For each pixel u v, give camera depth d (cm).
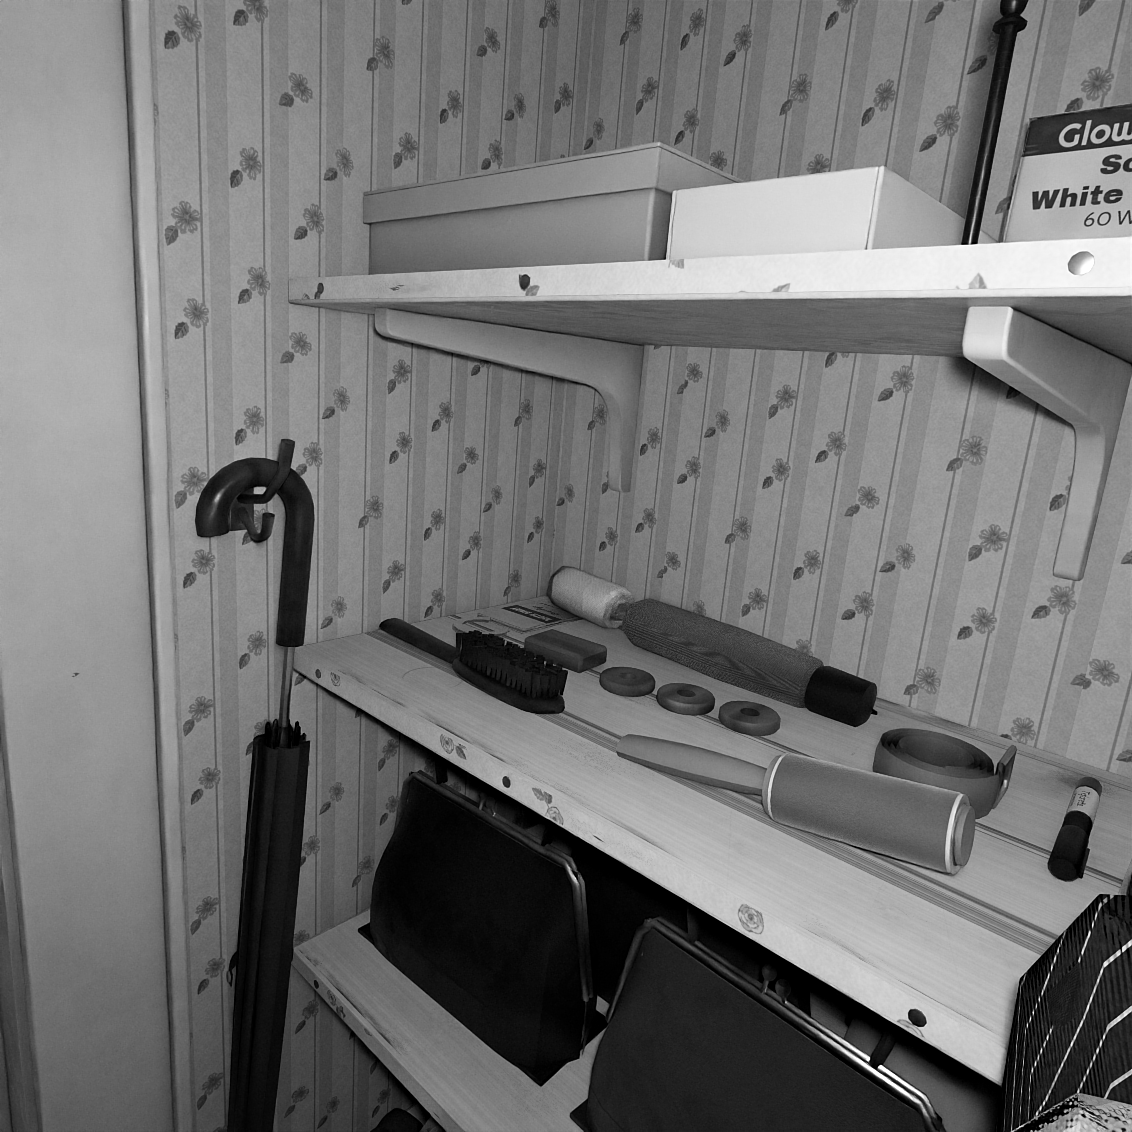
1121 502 57.5
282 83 62.2
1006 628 63.7
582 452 92.4
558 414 93.3
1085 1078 25.3
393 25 68.0
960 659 66.4
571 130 85.3
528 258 54.7
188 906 71.6
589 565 93.7
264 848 69.9
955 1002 35.1
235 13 58.7
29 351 52.2
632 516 88.4
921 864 42.6
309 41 63.1
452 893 72.8
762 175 73.3
